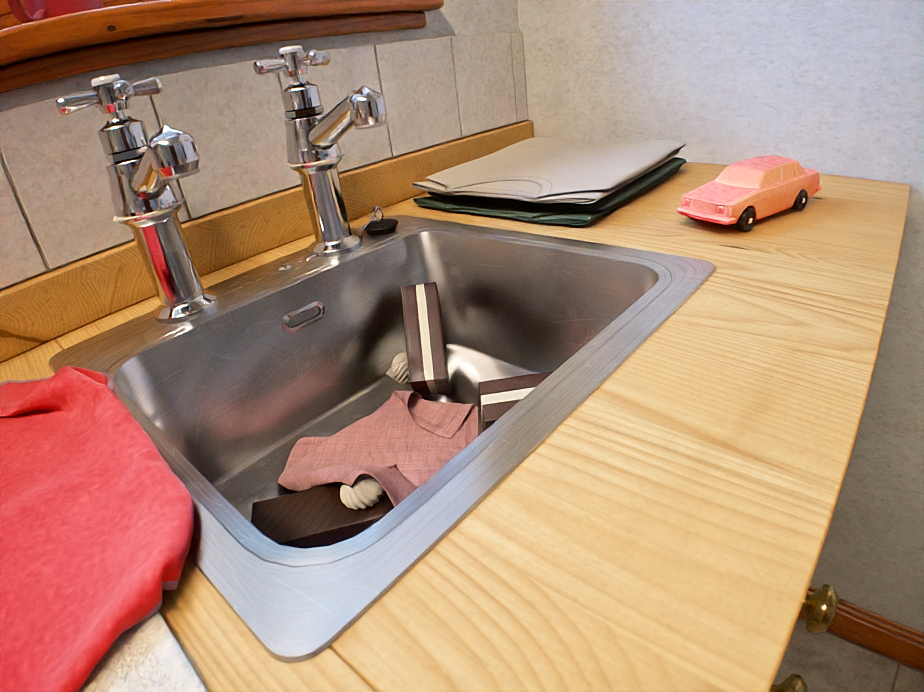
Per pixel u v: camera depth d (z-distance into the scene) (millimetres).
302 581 210
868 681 871
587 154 746
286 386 537
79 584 208
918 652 847
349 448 514
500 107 880
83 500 257
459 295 640
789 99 660
